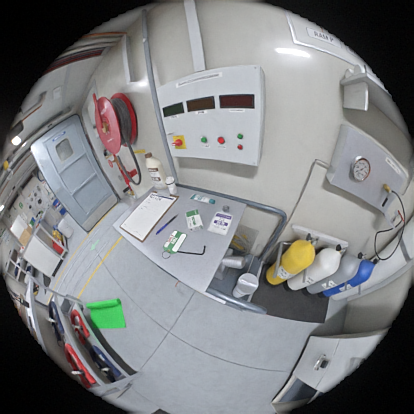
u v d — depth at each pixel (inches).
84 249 51.61
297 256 19.37
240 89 9.12
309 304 25.12
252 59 7.17
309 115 9.78
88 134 41.82
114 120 18.67
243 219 32.50
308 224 22.30
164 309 32.93
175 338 25.14
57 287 27.15
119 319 27.36
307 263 18.00
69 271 38.63
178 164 29.67
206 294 32.01
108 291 35.60
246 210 29.68
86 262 45.12
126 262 46.66
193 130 16.00
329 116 7.80
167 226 21.12
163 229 20.72
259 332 24.37
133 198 82.00
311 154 13.59
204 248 17.28
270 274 30.87
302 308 25.11
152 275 42.53
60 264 39.96
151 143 28.31
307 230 22.69
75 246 53.17
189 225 19.40
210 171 26.71
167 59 9.80
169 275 42.50
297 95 8.65
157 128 23.89
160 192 27.88
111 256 48.81
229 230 19.27
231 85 9.10
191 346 23.10
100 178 61.87
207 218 21.50
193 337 25.62
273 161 18.27
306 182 17.13
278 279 27.51
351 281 13.55
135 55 8.17
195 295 36.66
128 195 86.27
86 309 25.90
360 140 5.24
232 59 8.17
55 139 21.72
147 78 13.83
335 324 14.59
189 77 9.62
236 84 8.79
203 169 27.22
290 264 21.12
